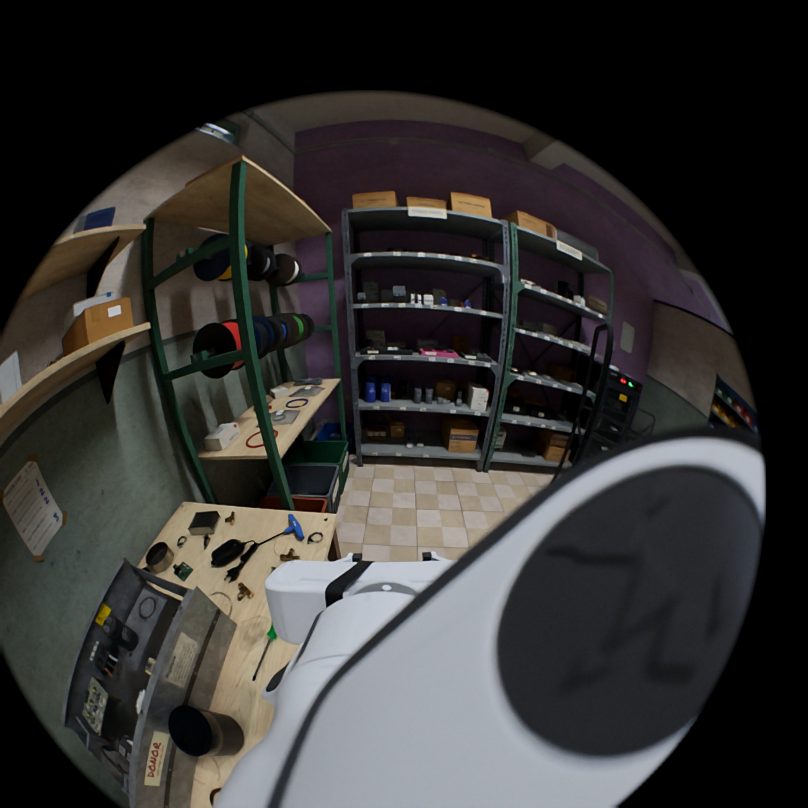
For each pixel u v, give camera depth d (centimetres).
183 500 77.8
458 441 179.8
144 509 58.7
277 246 102.7
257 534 64.0
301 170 68.8
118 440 46.3
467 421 184.0
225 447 83.7
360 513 157.6
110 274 20.8
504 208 77.7
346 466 177.6
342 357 186.0
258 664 36.9
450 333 162.2
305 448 181.7
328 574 19.7
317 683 6.5
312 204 97.0
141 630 31.9
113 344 26.9
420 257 99.5
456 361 137.5
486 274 115.9
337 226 112.4
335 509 152.4
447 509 156.7
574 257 71.7
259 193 33.7
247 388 114.6
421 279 137.5
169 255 38.5
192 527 63.1
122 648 27.1
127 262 24.0
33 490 17.1
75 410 28.7
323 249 126.5
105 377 34.2
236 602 48.0
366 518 154.0
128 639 27.1
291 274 85.1
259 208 44.8
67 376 21.2
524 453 178.2
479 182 64.5
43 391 14.2
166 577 51.3
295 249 125.8
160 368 54.8
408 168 66.8
